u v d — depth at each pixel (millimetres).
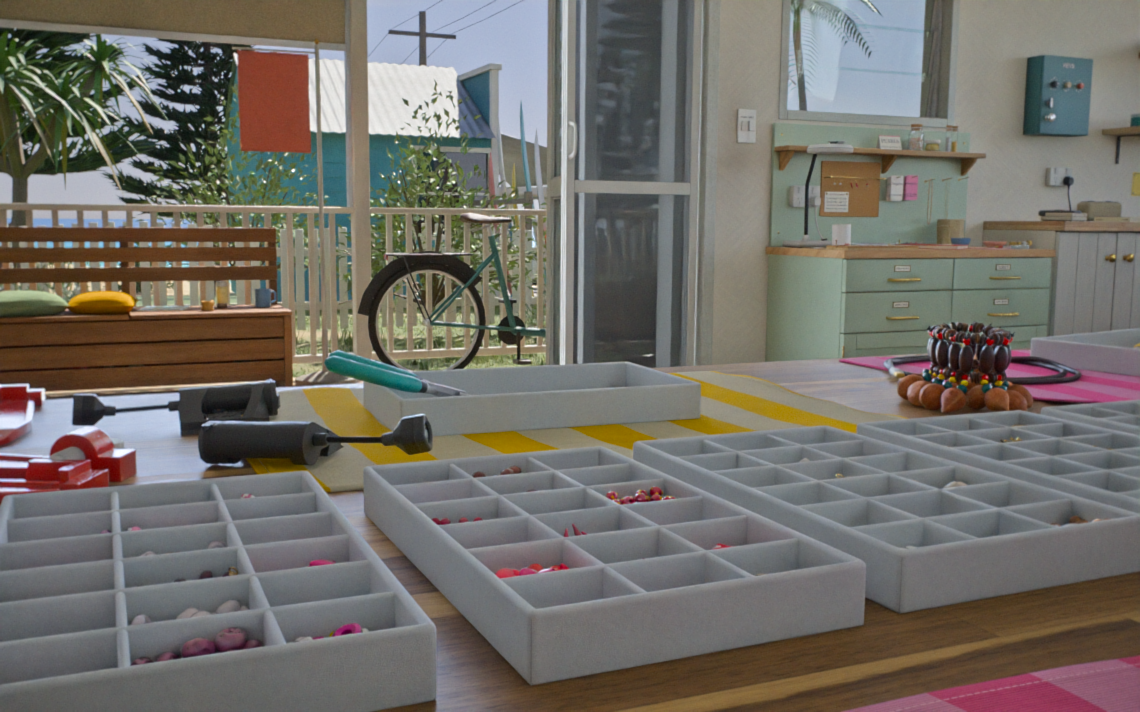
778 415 775
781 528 414
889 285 3569
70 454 557
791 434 611
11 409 751
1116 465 564
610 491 476
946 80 4139
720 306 3839
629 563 375
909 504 473
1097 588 416
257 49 5478
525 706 311
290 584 363
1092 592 412
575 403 725
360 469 596
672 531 420
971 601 401
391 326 6182
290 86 5569
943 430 624
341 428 715
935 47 4168
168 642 316
